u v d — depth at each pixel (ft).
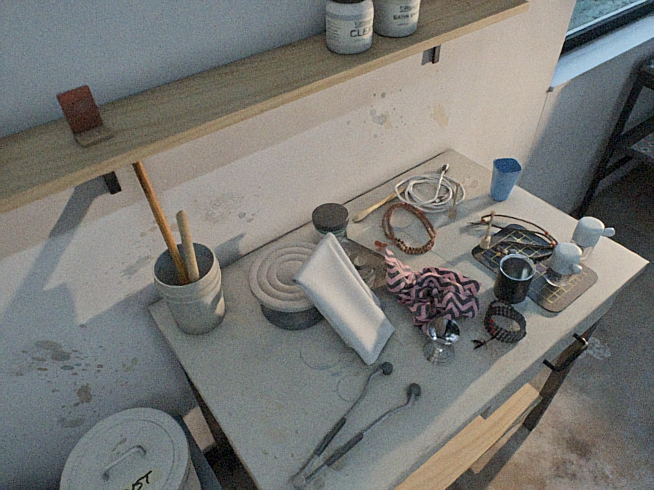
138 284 3.399
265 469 2.685
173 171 3.066
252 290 3.189
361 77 3.602
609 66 6.062
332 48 2.909
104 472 3.213
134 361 3.797
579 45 6.114
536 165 6.369
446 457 4.768
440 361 3.103
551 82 5.466
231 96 2.579
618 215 8.244
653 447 5.493
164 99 2.577
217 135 3.117
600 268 3.659
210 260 3.264
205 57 2.778
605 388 6.016
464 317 3.298
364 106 3.792
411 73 3.912
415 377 3.058
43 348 3.205
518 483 5.262
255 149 3.369
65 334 3.254
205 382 3.074
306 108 3.445
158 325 3.410
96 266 3.107
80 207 2.819
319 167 3.864
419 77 3.998
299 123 3.482
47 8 2.194
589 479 5.270
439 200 4.222
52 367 3.341
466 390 2.986
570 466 5.372
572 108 6.081
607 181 8.580
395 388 3.009
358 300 3.080
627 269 3.644
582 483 5.244
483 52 4.337
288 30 3.009
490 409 3.272
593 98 6.297
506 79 4.805
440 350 3.087
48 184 2.092
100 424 3.554
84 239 2.949
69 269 3.000
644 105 7.595
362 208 4.224
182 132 2.346
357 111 3.775
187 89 2.649
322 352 3.207
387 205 4.243
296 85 2.647
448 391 2.985
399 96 3.977
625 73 6.477
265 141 3.384
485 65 4.463
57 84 2.390
